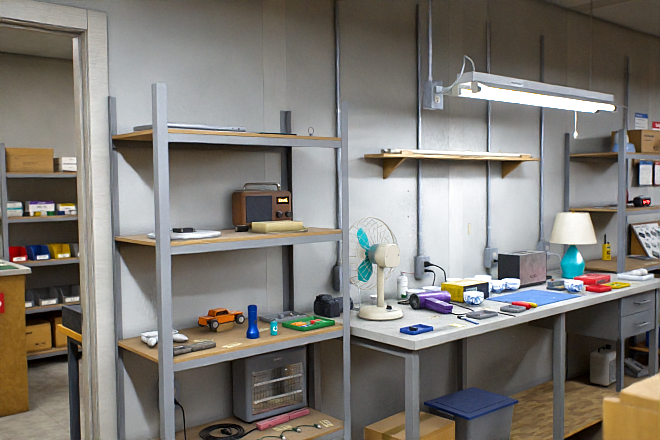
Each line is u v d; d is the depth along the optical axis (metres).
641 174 5.003
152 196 2.462
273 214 2.699
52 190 5.803
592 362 4.344
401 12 3.303
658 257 4.930
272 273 2.834
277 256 2.848
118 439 2.383
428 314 2.888
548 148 4.229
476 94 2.897
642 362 5.200
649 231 5.059
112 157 2.355
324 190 3.011
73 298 5.549
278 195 2.714
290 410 2.741
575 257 3.895
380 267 2.824
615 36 4.763
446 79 3.547
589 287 3.436
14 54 5.564
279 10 2.813
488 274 3.852
